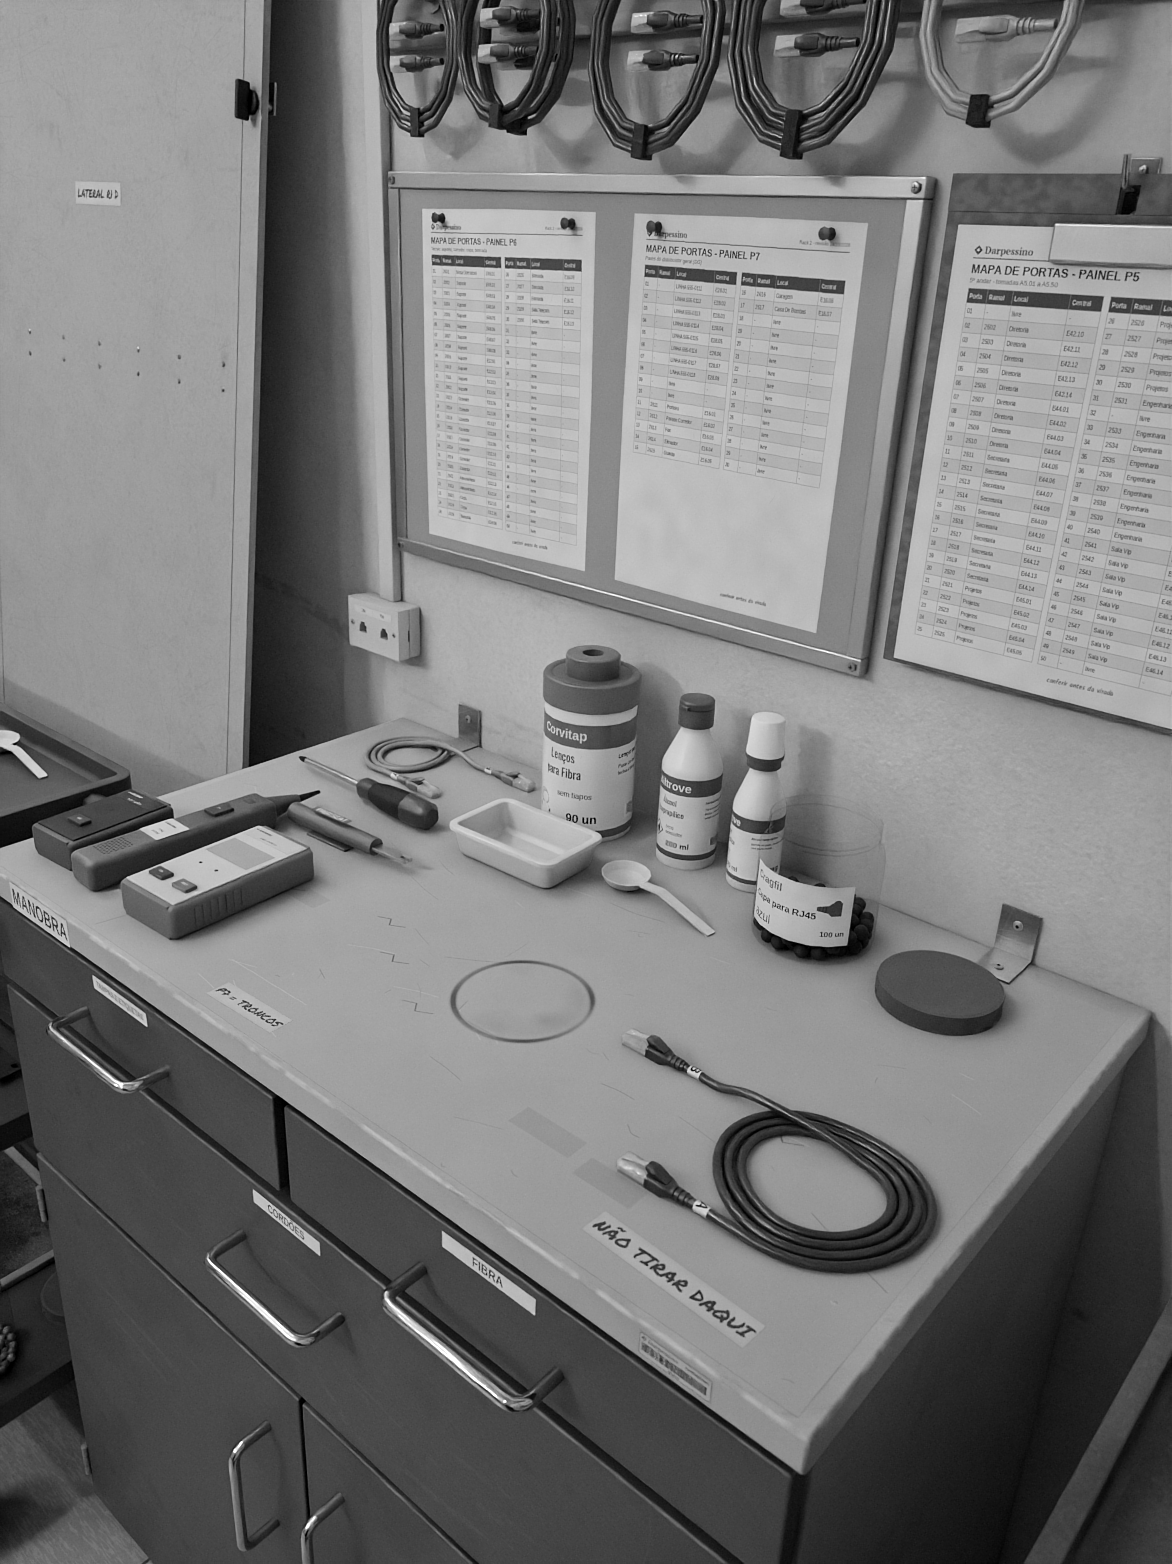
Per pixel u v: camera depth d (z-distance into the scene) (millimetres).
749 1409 585
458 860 1063
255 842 1014
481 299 1109
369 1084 783
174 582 1348
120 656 1446
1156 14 725
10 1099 1288
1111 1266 982
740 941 959
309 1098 779
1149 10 727
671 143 901
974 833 952
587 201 1005
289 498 1394
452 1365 691
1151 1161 934
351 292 1233
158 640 1388
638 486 1054
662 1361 618
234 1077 848
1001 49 784
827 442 926
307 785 1191
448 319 1142
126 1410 1199
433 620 1293
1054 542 828
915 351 874
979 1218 697
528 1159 726
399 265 1160
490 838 1038
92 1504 1416
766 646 1011
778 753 988
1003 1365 885
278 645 1491
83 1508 1411
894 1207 695
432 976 898
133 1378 1160
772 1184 715
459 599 1258
